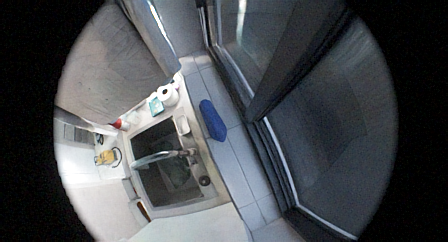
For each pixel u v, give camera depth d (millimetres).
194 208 547
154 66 292
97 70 138
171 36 356
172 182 794
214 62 453
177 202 562
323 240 94
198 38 435
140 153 693
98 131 1071
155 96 692
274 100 229
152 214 519
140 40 179
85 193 351
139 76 279
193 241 264
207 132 424
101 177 1317
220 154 408
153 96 693
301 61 95
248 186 383
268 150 389
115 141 1512
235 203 368
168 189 807
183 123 645
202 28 359
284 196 345
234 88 391
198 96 454
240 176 391
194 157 550
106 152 1187
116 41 122
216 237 275
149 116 662
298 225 217
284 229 263
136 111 671
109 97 255
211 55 476
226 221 374
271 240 236
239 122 432
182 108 669
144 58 238
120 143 1507
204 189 573
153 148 859
